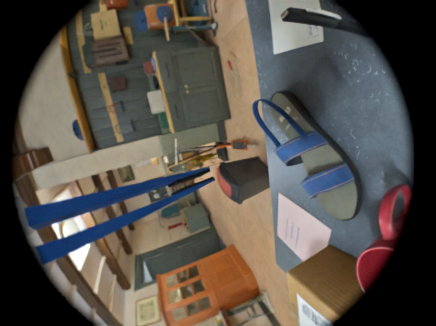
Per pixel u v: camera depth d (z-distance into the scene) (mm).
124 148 2207
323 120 264
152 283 3889
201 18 1961
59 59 1803
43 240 1842
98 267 3091
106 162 2166
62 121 1980
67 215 68
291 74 296
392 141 177
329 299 206
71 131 2043
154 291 3692
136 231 6080
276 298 2500
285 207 421
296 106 285
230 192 1692
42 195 2163
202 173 127
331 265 262
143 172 6182
